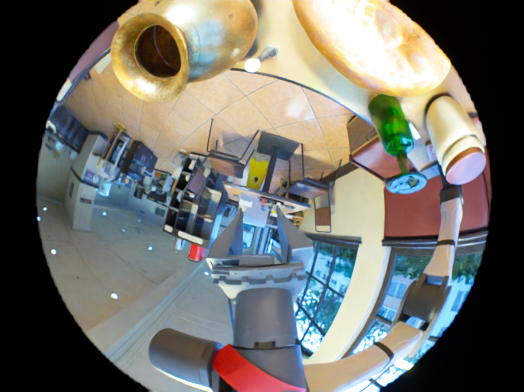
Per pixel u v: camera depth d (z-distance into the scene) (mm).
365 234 899
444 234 63
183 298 1977
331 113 847
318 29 50
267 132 1311
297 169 1968
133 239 3333
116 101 731
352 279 829
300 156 1607
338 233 1286
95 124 1088
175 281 2259
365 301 573
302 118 1008
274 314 72
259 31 83
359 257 869
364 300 588
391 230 595
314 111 893
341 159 1383
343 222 1261
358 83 101
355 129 701
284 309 78
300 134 1219
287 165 1932
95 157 1543
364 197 1036
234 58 83
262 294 88
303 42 90
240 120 1217
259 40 99
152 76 63
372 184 958
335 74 124
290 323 67
